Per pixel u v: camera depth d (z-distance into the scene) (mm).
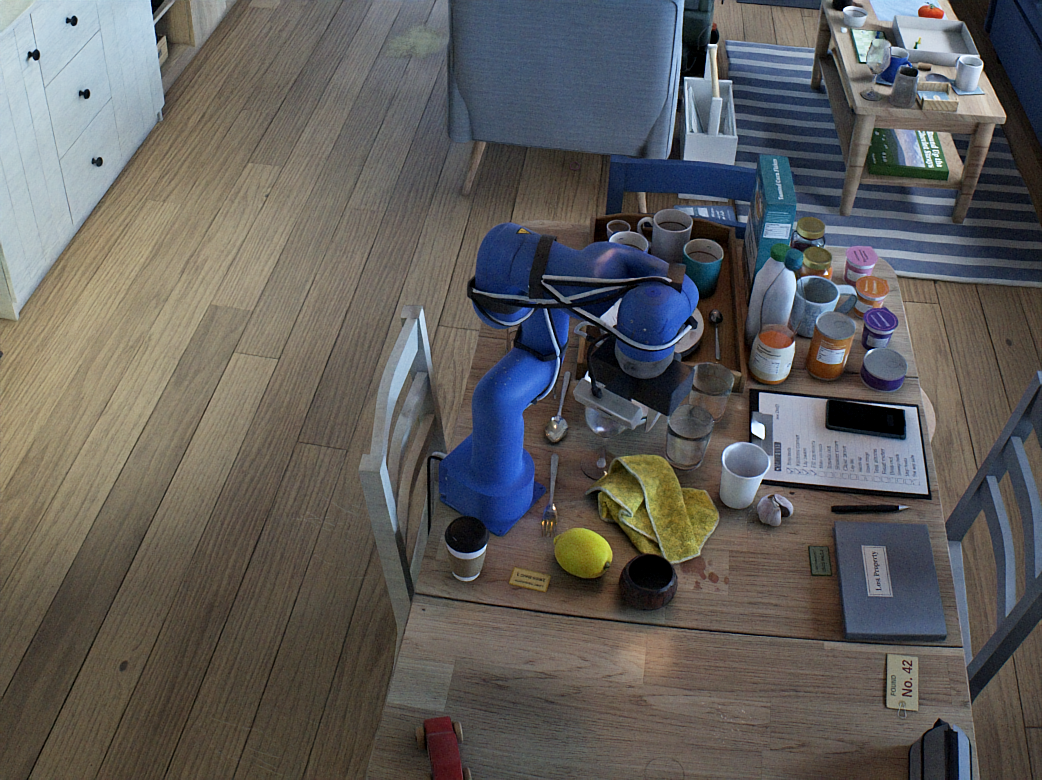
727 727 1403
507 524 1744
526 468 1763
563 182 3878
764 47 4678
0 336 3217
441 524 1755
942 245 3474
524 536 1728
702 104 4002
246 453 2832
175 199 3832
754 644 1520
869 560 1615
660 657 1514
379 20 4980
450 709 1456
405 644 1555
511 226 1535
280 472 2774
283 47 4779
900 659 1467
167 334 3235
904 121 3441
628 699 1456
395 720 1443
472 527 1627
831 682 1449
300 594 2444
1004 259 3389
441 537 1731
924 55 3613
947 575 1591
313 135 4174
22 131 3214
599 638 1551
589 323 1480
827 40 4257
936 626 1493
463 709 1456
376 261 3525
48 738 2090
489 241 1525
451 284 3420
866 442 1853
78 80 3540
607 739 1402
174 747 2088
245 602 2423
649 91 3442
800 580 1615
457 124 3680
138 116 4019
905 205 3675
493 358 2097
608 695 1464
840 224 3602
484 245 1531
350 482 2745
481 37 3450
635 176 2414
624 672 1496
